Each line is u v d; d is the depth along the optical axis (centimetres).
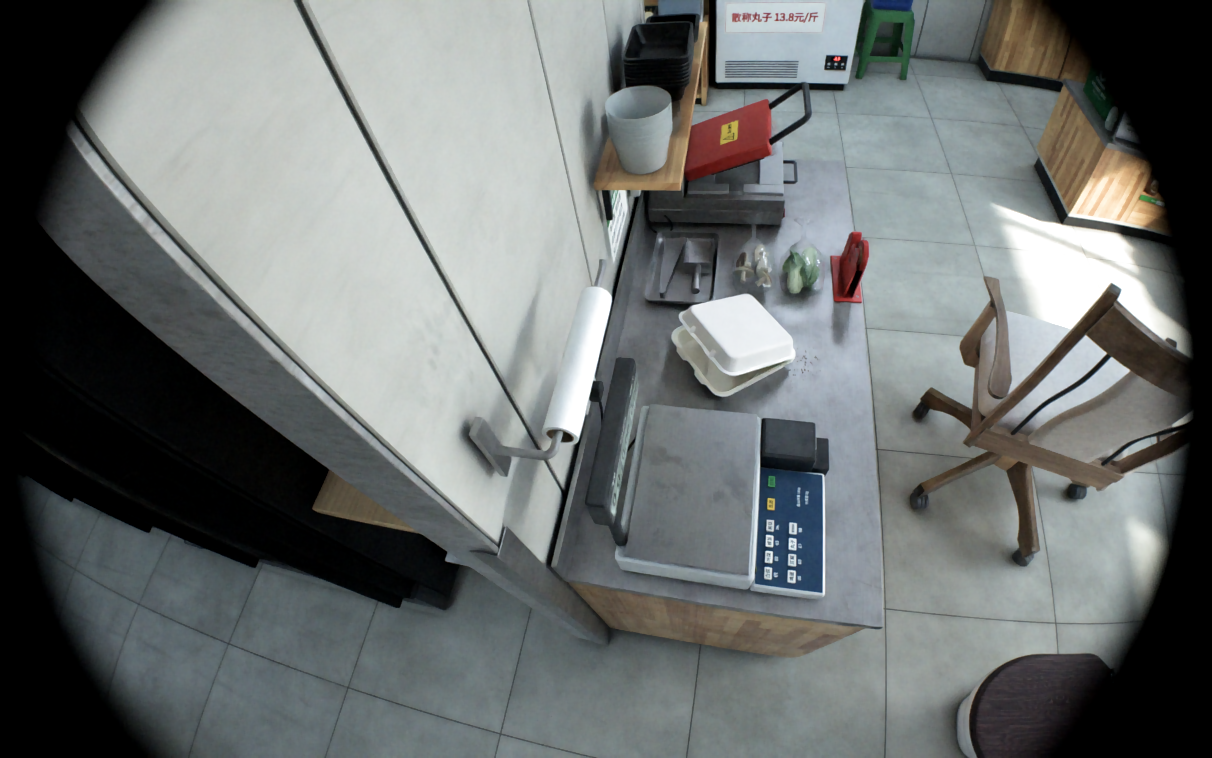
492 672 170.9
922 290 230.8
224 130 26.5
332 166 35.4
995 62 304.7
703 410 105.1
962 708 140.4
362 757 160.1
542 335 82.1
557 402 63.9
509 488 74.3
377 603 189.2
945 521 175.0
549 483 92.9
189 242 25.5
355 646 181.3
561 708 162.0
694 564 89.0
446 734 161.7
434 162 48.1
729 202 142.2
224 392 90.0
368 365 41.8
